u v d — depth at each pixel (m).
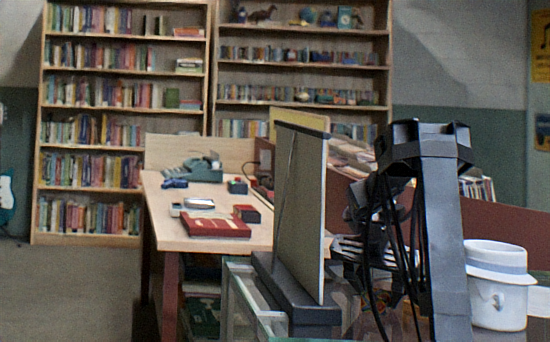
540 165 5.832
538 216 2.559
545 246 2.551
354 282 1.289
